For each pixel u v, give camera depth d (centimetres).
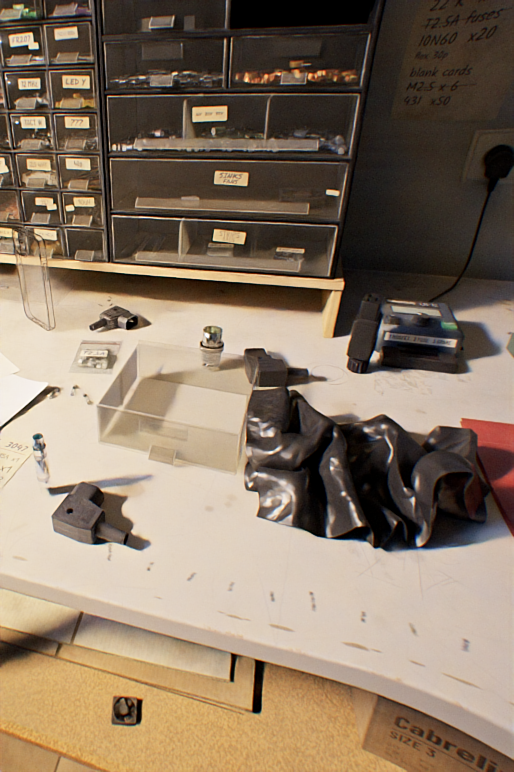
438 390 60.7
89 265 77.4
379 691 34.7
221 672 83.7
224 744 77.2
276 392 51.9
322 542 43.0
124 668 85.9
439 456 41.1
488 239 86.4
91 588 40.2
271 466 46.5
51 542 44.1
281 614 37.7
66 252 78.0
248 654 37.1
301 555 42.0
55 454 53.6
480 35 74.2
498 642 35.7
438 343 64.7
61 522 43.6
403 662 34.4
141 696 83.5
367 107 82.3
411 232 89.7
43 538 44.5
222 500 47.4
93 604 40.0
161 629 38.9
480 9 73.1
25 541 44.3
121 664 86.5
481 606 37.6
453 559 40.9
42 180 74.0
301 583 39.8
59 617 93.6
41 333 77.0
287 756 76.0
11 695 84.2
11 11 67.2
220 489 48.6
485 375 63.0
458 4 73.3
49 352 72.0
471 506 40.9
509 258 86.9
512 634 36.2
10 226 86.9
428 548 41.9
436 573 39.9
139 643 88.8
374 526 42.7
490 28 73.7
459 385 61.4
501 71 75.4
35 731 79.6
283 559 41.8
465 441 47.1
